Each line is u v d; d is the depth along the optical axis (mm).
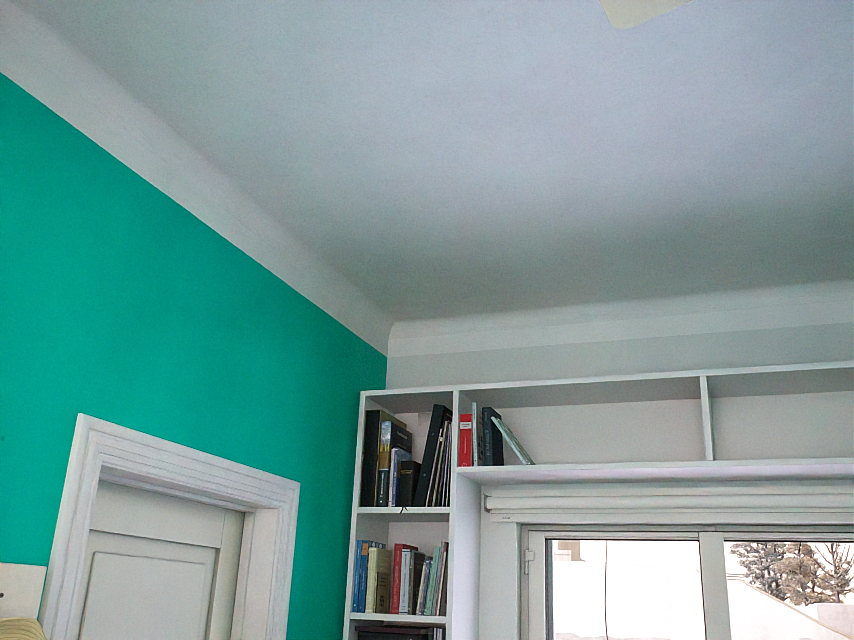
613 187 2114
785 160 1958
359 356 2942
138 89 1793
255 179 2152
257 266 2344
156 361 1894
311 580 2480
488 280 2736
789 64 1624
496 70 1680
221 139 1973
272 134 1943
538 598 2717
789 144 1893
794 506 2437
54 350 1610
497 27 1557
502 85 1726
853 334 2592
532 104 1786
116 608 1860
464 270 2665
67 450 1619
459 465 2640
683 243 2409
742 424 2618
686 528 2632
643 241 2407
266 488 2265
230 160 2065
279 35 1604
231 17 1561
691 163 1988
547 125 1860
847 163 1959
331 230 2423
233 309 2210
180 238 2019
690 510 2563
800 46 1572
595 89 1726
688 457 2644
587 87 1721
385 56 1652
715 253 2465
